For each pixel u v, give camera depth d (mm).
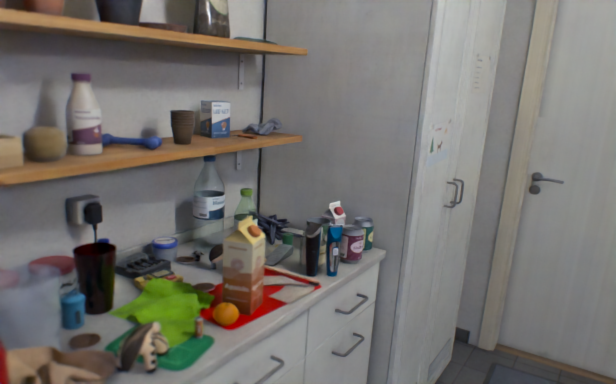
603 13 2125
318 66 1606
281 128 1728
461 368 2406
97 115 1067
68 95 1156
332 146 1634
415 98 1457
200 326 989
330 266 1339
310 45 1607
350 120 1582
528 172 2401
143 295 1166
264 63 1735
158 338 908
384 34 1470
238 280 1091
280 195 1785
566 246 2373
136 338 851
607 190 2240
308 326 1265
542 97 2308
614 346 2344
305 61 1628
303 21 1604
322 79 1607
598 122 2209
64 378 776
